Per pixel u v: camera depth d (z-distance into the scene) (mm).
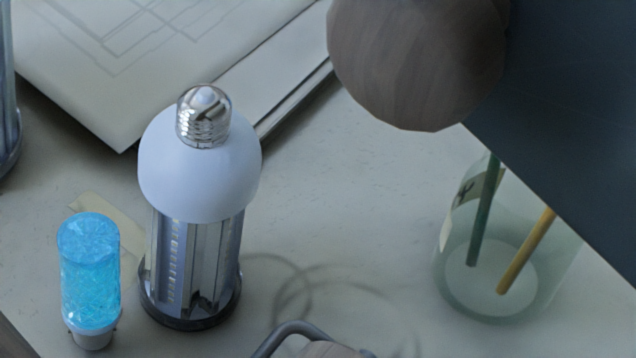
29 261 706
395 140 755
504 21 253
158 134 579
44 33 770
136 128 732
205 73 755
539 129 269
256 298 696
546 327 688
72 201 728
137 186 734
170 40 768
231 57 762
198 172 570
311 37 772
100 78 752
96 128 732
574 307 695
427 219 725
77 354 676
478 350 680
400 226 722
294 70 758
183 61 760
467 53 236
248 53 765
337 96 772
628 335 686
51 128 756
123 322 687
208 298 665
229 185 575
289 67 760
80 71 755
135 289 698
